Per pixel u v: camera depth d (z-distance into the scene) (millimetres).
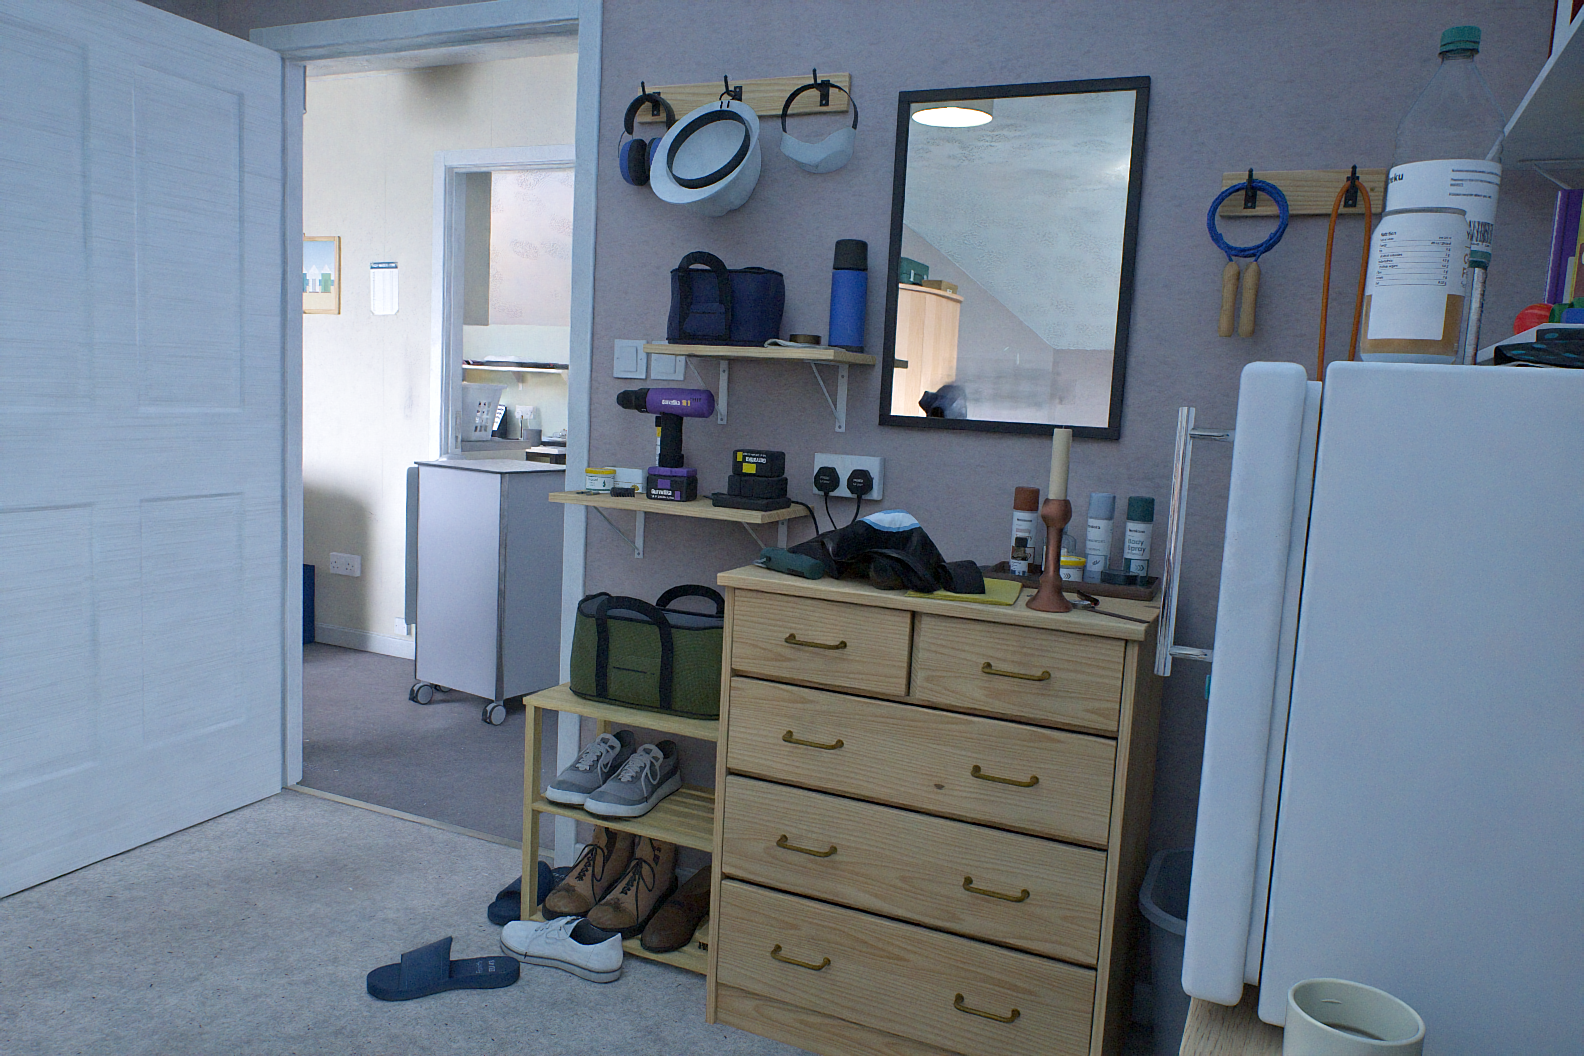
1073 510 2237
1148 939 2248
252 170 2935
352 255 4776
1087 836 1839
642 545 2653
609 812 2362
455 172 4553
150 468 2747
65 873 2645
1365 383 797
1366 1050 703
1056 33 2173
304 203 4862
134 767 2783
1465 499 778
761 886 2262
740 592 2065
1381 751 813
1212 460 2122
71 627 2603
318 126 4793
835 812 2024
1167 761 2203
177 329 2781
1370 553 805
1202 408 2122
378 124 4658
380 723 3919
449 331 4627
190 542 2872
